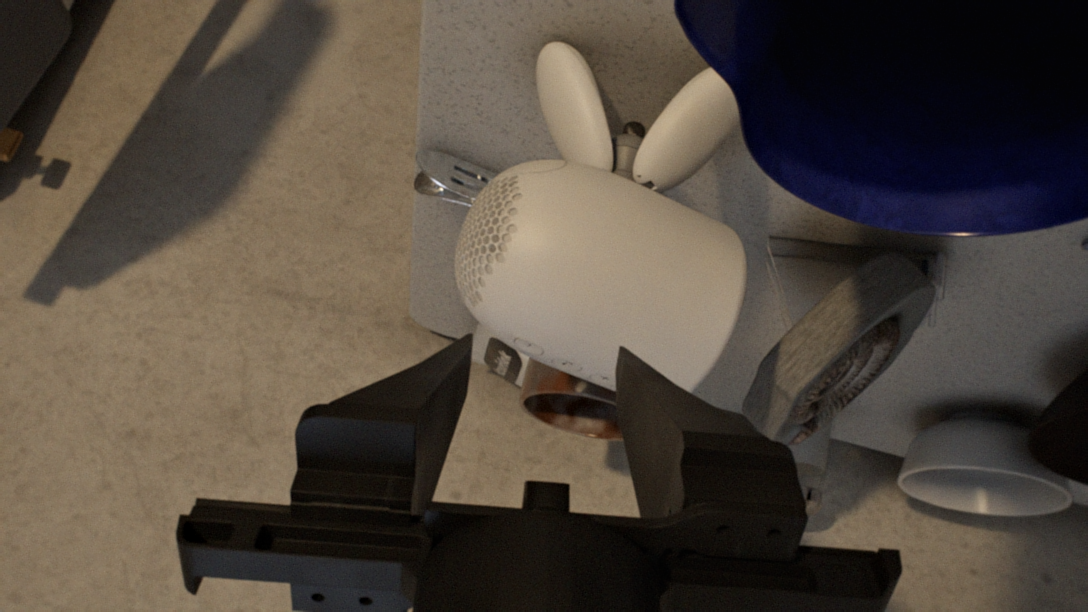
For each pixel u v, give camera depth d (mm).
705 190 469
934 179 245
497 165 491
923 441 640
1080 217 222
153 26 829
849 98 258
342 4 868
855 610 224
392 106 837
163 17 834
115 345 723
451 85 435
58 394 703
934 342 565
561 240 327
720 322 345
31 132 775
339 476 228
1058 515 793
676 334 342
